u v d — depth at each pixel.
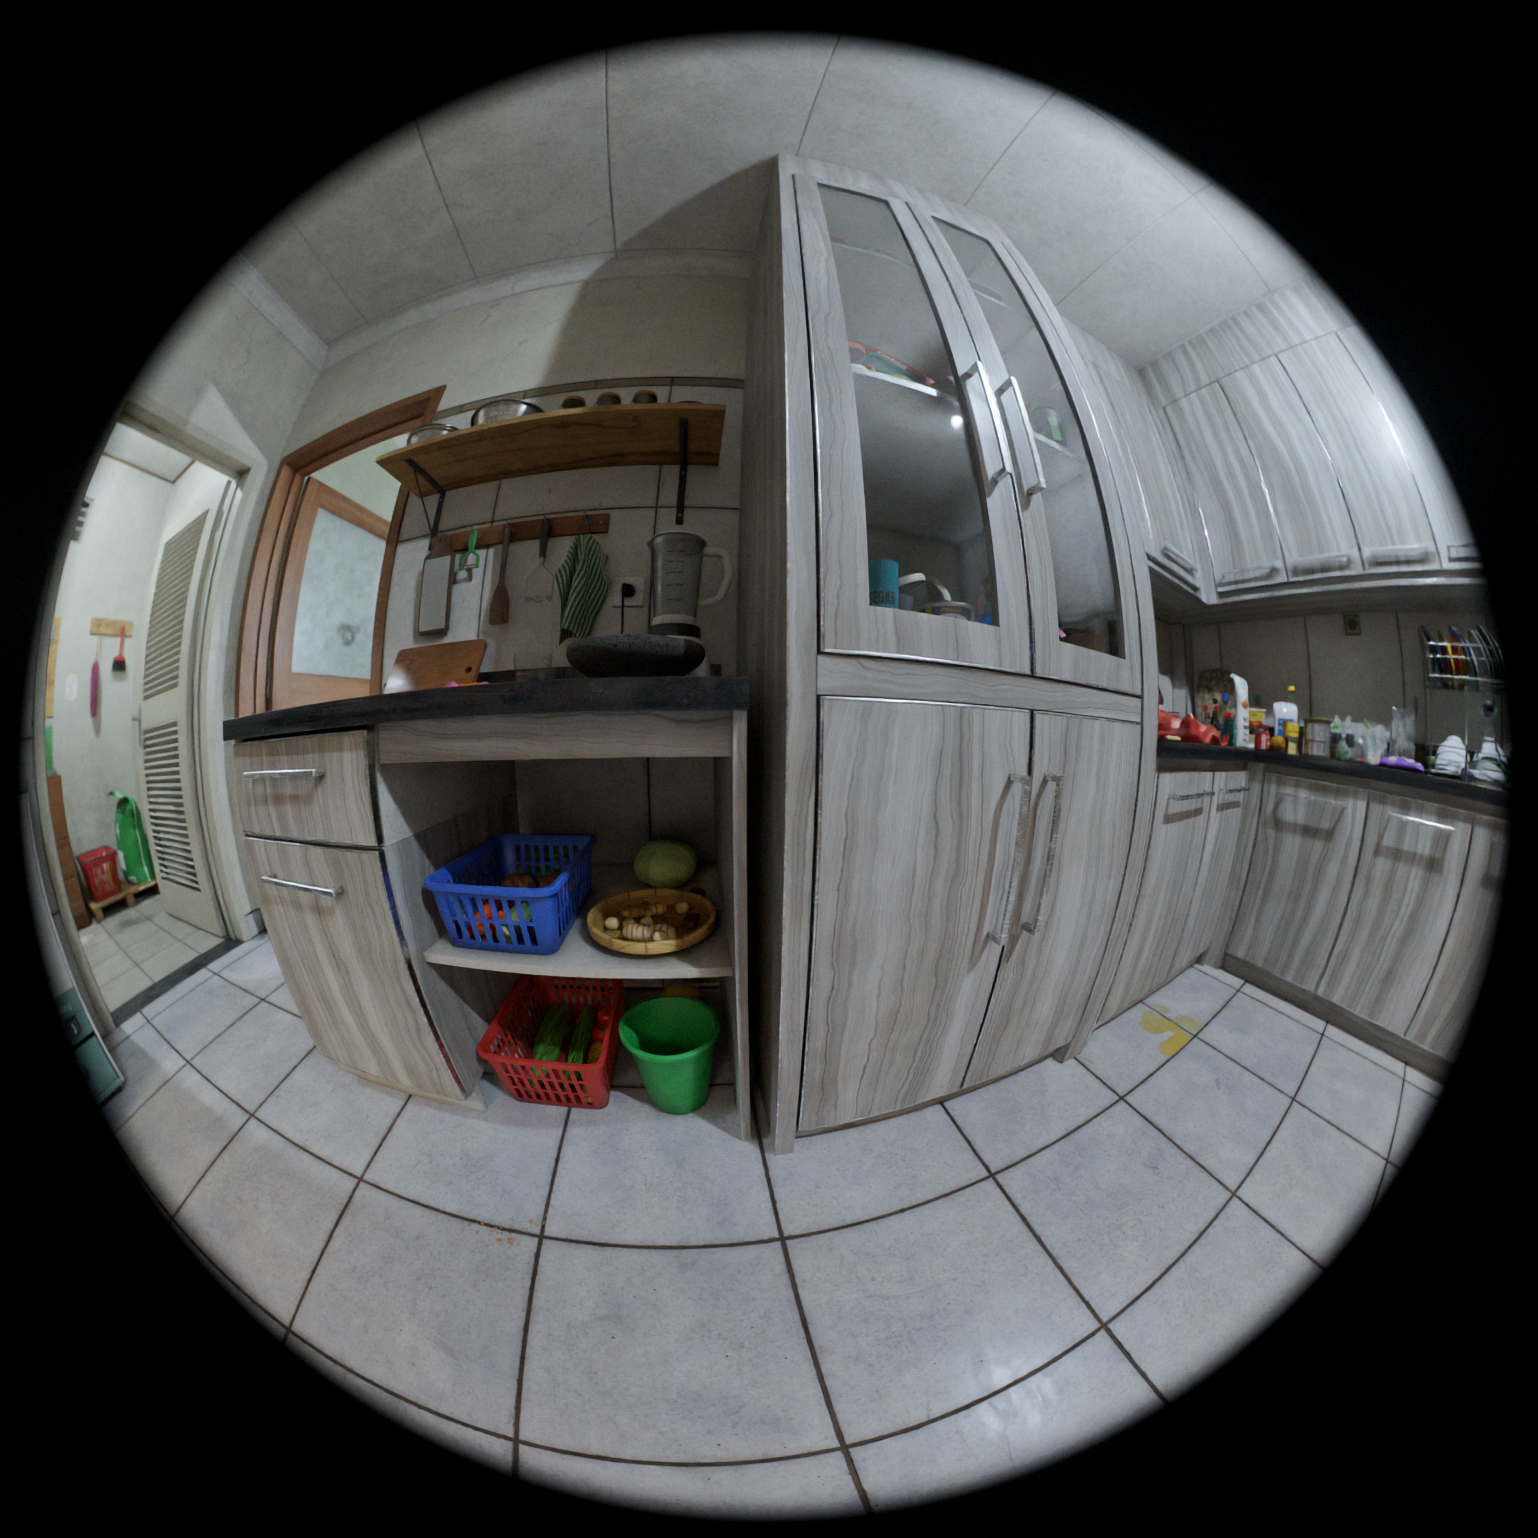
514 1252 0.274
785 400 0.421
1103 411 0.510
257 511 0.584
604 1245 0.342
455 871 0.628
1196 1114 0.367
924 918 0.546
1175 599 1.067
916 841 0.527
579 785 1.037
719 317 0.882
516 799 1.005
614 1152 0.549
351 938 0.443
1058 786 0.524
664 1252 0.349
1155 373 0.733
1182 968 0.866
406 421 0.795
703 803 1.099
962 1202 0.414
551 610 0.965
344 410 0.633
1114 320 0.605
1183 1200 0.201
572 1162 0.503
